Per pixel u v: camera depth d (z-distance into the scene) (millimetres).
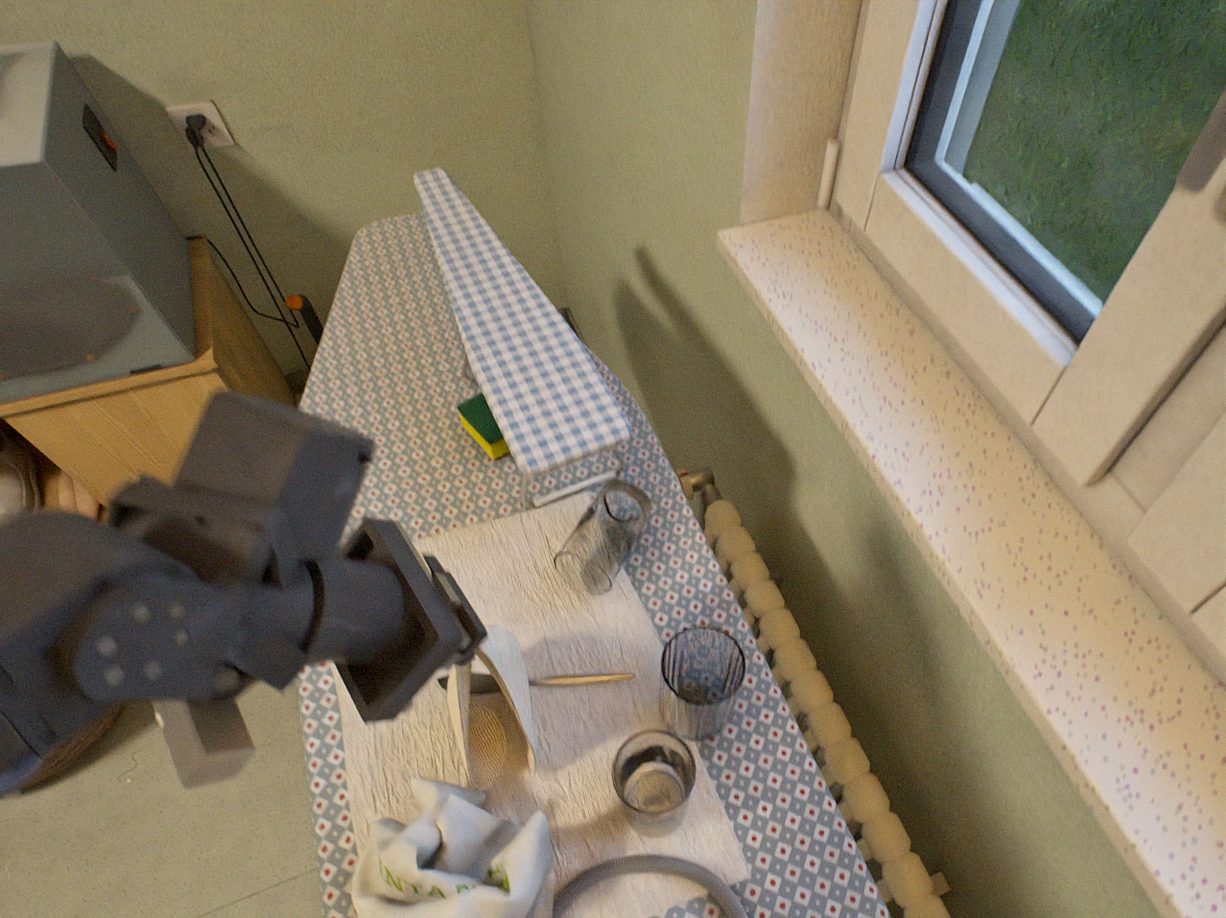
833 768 859
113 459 1500
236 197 1589
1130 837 487
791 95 746
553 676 657
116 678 266
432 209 857
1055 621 575
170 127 1448
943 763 779
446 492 770
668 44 880
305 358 1853
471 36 1528
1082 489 623
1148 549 543
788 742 637
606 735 633
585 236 1660
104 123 1345
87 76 1343
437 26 1491
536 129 1733
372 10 1428
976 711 682
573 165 1555
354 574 392
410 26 1473
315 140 1564
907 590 739
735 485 1173
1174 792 504
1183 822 493
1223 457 444
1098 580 598
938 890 856
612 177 1297
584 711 644
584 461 801
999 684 632
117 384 1368
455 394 848
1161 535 523
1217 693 546
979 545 612
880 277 806
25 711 250
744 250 822
